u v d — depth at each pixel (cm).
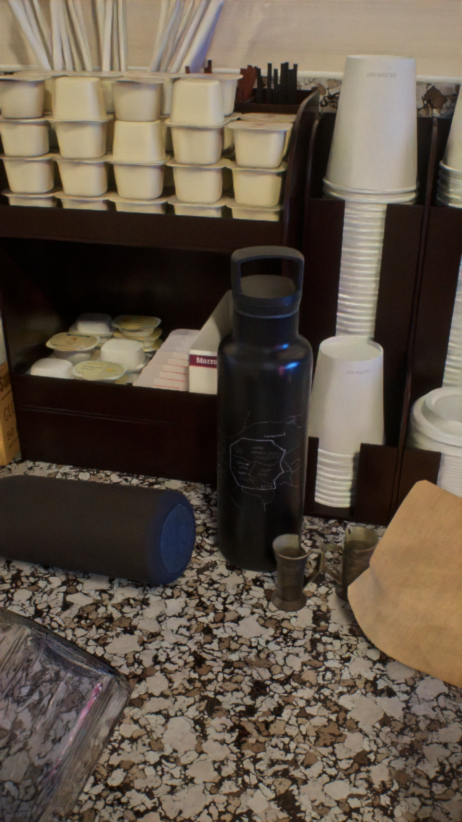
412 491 68.4
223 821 45.5
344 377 67.5
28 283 76.9
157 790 47.3
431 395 70.9
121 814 45.8
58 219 67.0
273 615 61.0
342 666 56.4
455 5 70.4
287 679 55.3
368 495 69.9
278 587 61.2
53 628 59.4
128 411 74.9
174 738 50.7
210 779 48.0
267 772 48.5
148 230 65.7
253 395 57.1
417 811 46.1
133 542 56.7
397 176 68.0
